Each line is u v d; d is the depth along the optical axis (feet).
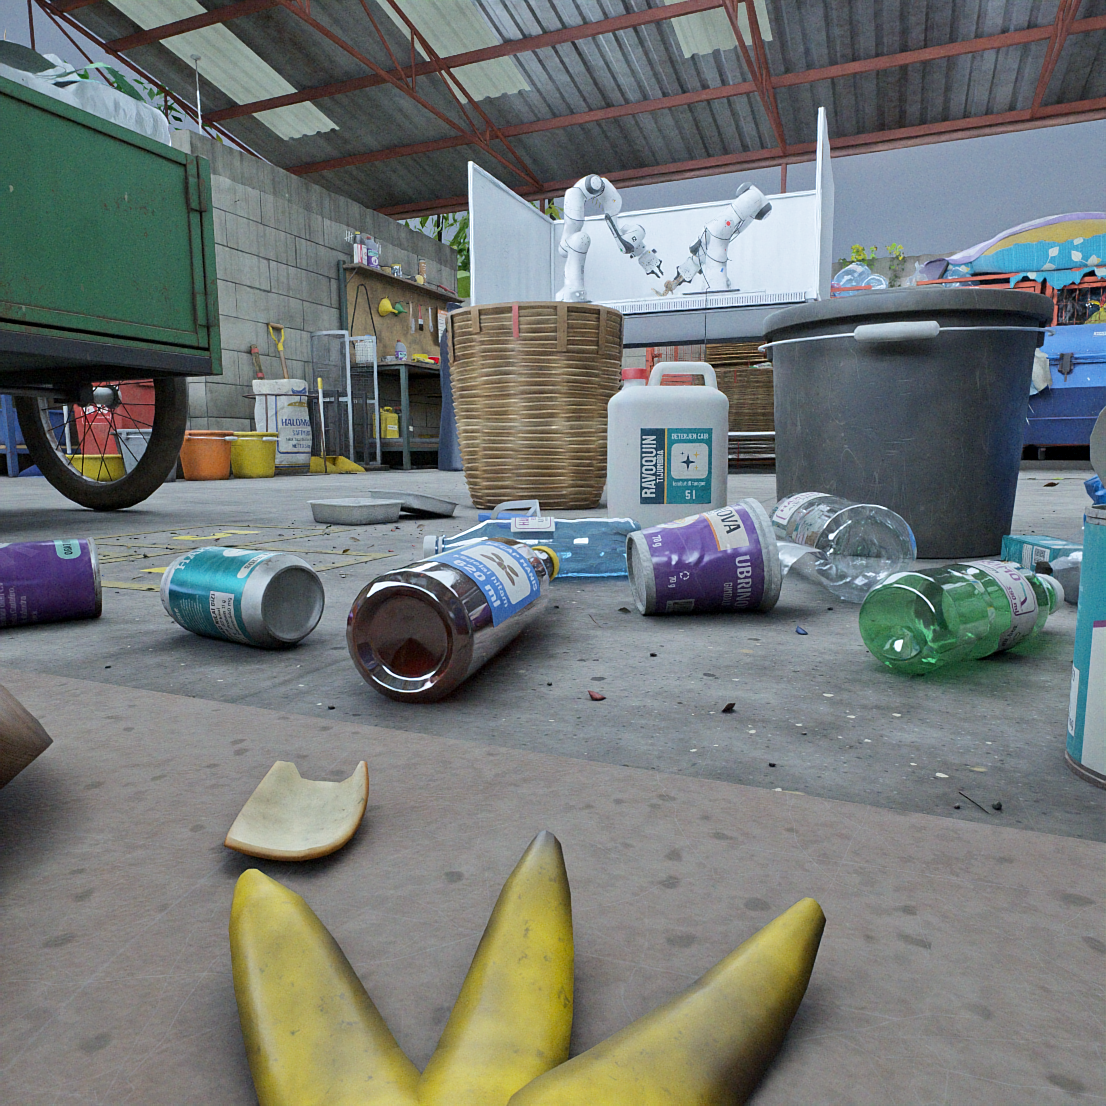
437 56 23.152
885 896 0.765
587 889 0.780
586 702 1.392
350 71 24.704
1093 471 15.044
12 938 0.706
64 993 0.634
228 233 16.169
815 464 3.344
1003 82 23.067
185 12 22.610
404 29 22.659
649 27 21.883
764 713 1.328
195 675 1.575
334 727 1.244
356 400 18.829
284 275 17.671
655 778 1.043
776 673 1.565
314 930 0.615
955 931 0.709
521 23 22.191
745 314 14.225
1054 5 20.090
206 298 5.188
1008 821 0.938
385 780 1.042
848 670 1.584
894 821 0.919
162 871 0.818
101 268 4.537
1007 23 20.903
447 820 0.928
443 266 23.674
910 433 3.100
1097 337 16.089
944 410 3.065
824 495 2.629
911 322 2.944
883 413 3.122
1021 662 1.636
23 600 1.969
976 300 2.945
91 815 0.946
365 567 3.041
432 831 0.901
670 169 28.570
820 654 1.709
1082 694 1.058
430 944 0.694
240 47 24.064
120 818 0.938
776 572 2.014
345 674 1.576
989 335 3.027
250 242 16.718
